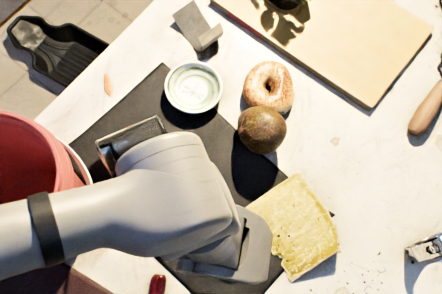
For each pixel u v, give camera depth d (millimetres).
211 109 766
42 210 256
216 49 803
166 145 299
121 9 1801
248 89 745
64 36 1717
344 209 720
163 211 283
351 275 689
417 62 804
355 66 782
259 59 799
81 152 737
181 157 299
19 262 251
